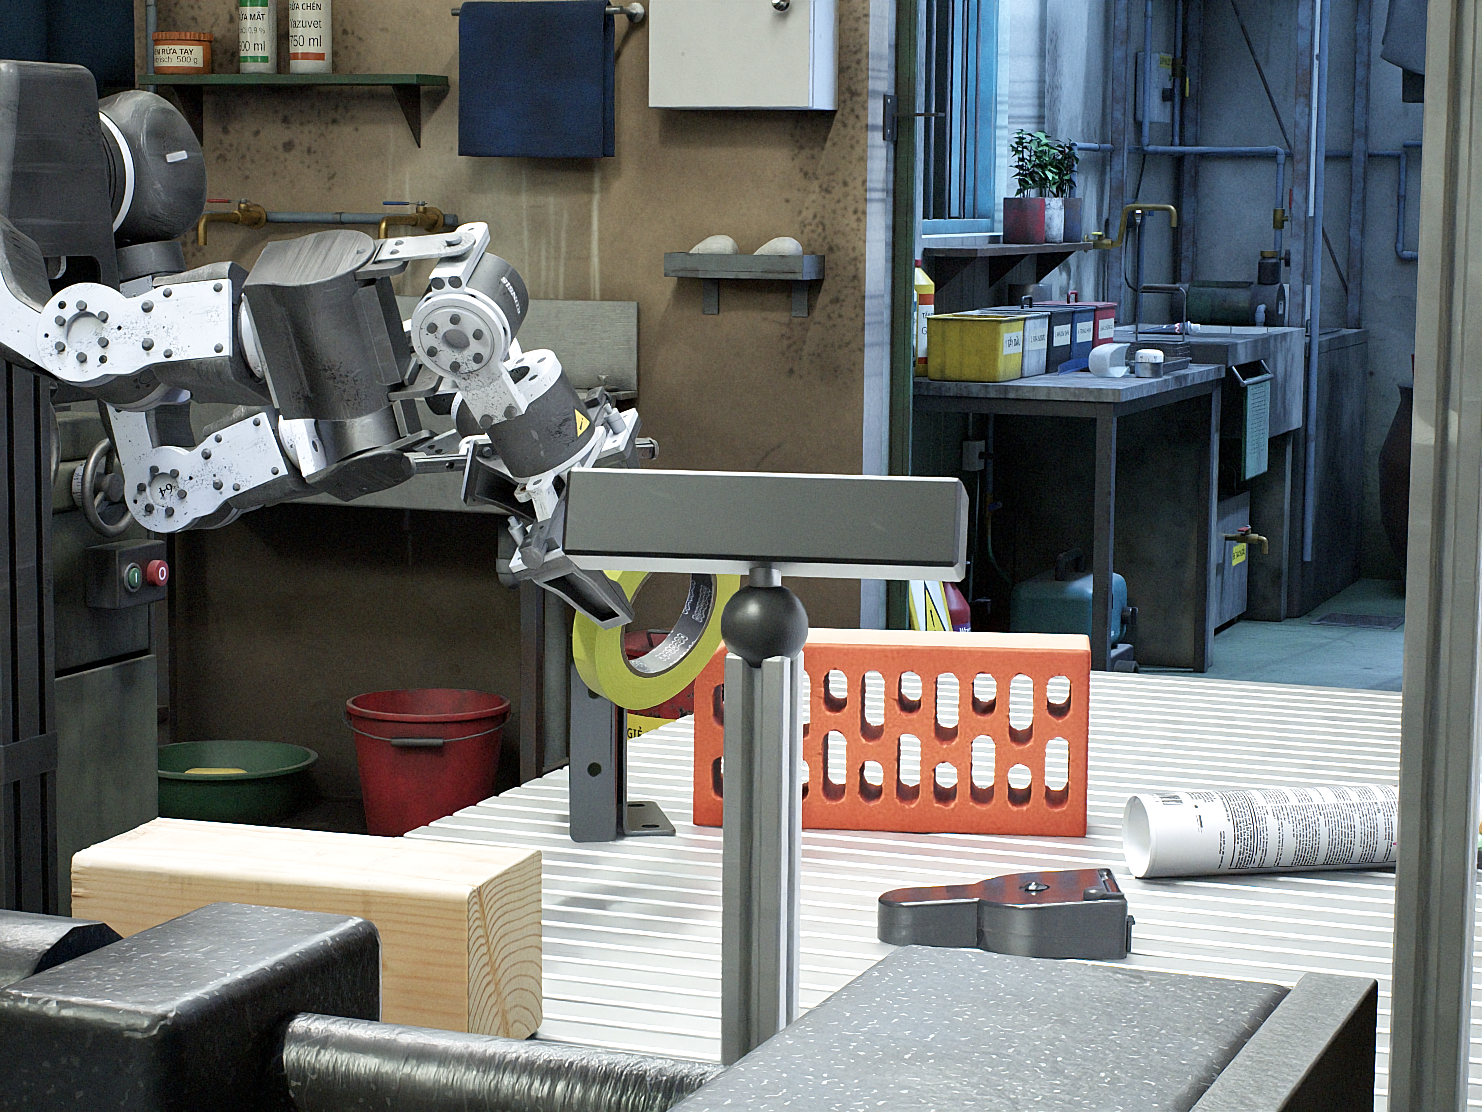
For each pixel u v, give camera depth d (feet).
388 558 18.730
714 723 6.342
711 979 5.145
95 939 1.407
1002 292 25.107
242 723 19.245
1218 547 25.999
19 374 6.392
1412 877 2.783
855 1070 1.221
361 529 18.779
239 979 1.331
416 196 18.393
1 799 6.420
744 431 17.768
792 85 16.944
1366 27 29.476
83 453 11.364
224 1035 1.309
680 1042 4.765
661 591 18.074
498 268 5.552
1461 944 2.774
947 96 24.990
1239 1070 1.204
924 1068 1.224
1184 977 1.370
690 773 6.939
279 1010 1.352
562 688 18.101
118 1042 1.275
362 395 5.596
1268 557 27.178
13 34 34.718
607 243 17.962
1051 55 26.074
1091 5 27.175
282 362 5.590
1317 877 5.957
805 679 8.275
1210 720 7.714
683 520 3.087
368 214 18.369
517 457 5.632
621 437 5.833
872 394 17.610
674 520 3.089
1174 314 27.961
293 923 1.424
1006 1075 1.216
